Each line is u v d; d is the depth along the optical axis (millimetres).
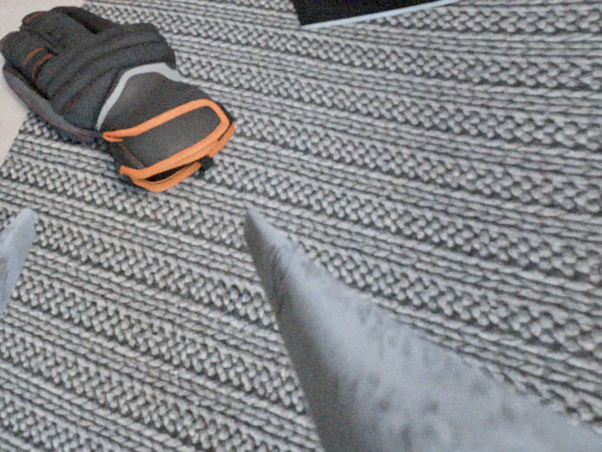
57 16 486
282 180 389
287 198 382
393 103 377
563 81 341
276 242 117
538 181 322
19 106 511
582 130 326
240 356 353
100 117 429
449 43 378
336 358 75
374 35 404
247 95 427
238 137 416
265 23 447
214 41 459
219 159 415
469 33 376
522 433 54
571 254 302
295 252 110
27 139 491
